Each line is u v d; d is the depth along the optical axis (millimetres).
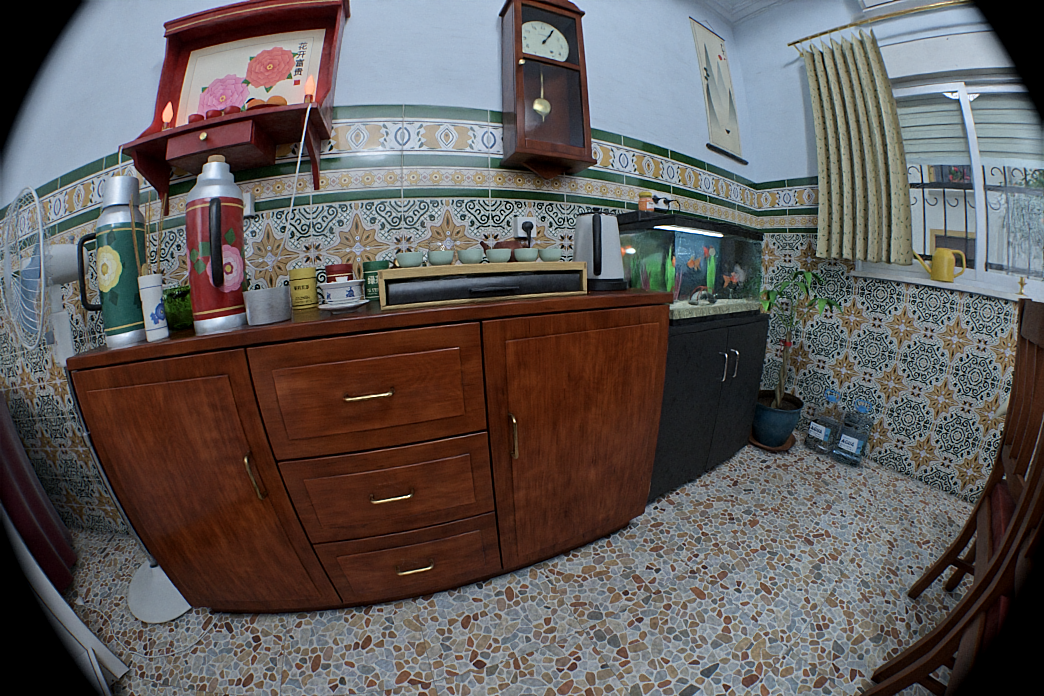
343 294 563
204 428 427
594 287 854
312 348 506
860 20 564
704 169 1358
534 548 802
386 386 570
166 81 419
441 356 603
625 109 1134
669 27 1138
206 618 453
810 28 880
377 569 626
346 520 578
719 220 1458
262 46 562
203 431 427
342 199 819
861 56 681
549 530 808
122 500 331
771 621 535
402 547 643
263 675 376
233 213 457
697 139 1321
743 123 1458
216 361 429
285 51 603
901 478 842
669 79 1194
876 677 220
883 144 773
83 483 458
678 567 815
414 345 582
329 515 561
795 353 1502
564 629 655
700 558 831
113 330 338
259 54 568
